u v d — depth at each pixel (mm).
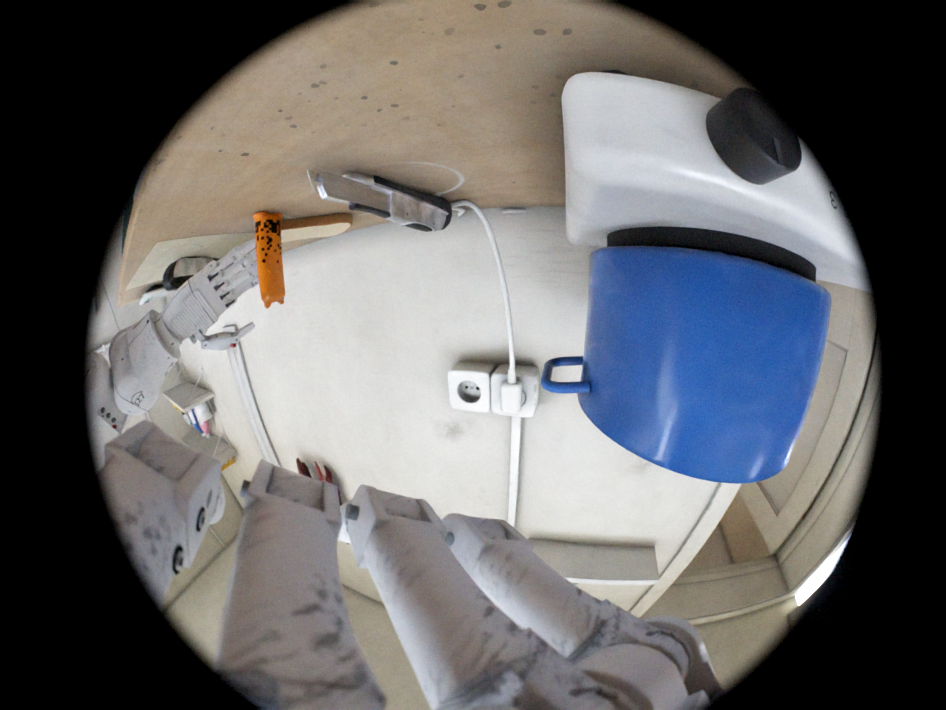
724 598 619
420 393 528
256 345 648
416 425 561
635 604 625
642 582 443
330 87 61
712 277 99
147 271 174
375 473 668
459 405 458
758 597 526
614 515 512
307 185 171
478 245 398
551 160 174
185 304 192
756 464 107
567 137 69
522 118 111
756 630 560
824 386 577
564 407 456
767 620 568
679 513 467
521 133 131
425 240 416
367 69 56
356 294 488
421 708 622
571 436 472
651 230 130
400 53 51
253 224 224
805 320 74
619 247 145
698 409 120
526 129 125
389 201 217
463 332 458
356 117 93
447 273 427
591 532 547
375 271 460
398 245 430
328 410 633
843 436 416
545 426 479
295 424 711
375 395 564
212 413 936
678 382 127
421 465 603
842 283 71
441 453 571
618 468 469
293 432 732
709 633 728
